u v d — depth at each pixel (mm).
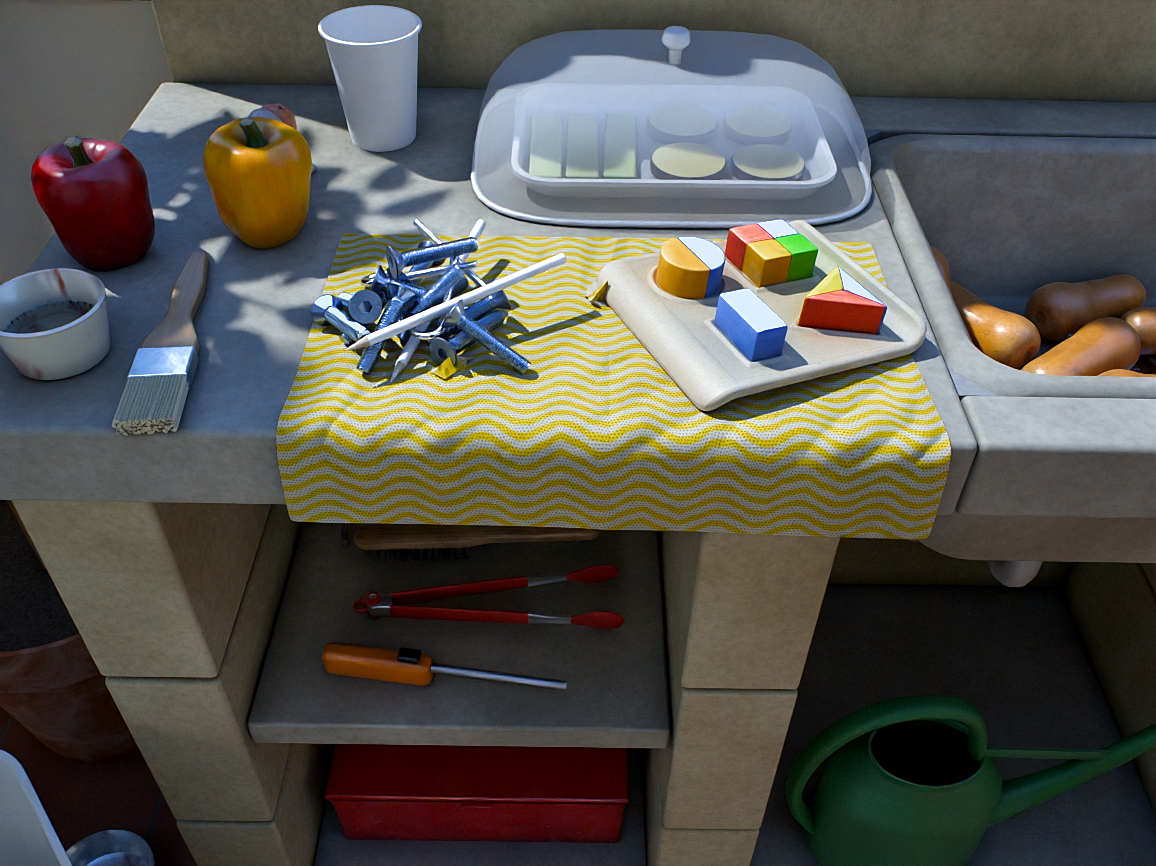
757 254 772
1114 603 1447
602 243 847
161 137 971
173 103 1024
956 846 1187
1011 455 684
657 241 851
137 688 929
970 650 1515
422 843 1285
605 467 681
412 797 1205
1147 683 1361
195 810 1081
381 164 941
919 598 1584
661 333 731
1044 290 1021
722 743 984
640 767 1367
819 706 1441
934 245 1059
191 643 886
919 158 1002
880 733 1271
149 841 1352
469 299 728
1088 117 1039
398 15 938
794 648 881
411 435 675
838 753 1215
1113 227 1046
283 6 1011
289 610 1094
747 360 705
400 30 946
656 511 703
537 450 677
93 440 678
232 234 850
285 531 1126
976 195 1025
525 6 1010
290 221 820
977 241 1056
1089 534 836
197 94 1039
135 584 832
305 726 996
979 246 1060
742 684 918
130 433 668
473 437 676
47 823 851
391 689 1026
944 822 1153
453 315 704
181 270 810
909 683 1471
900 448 677
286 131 804
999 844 1299
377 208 884
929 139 1000
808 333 740
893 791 1149
